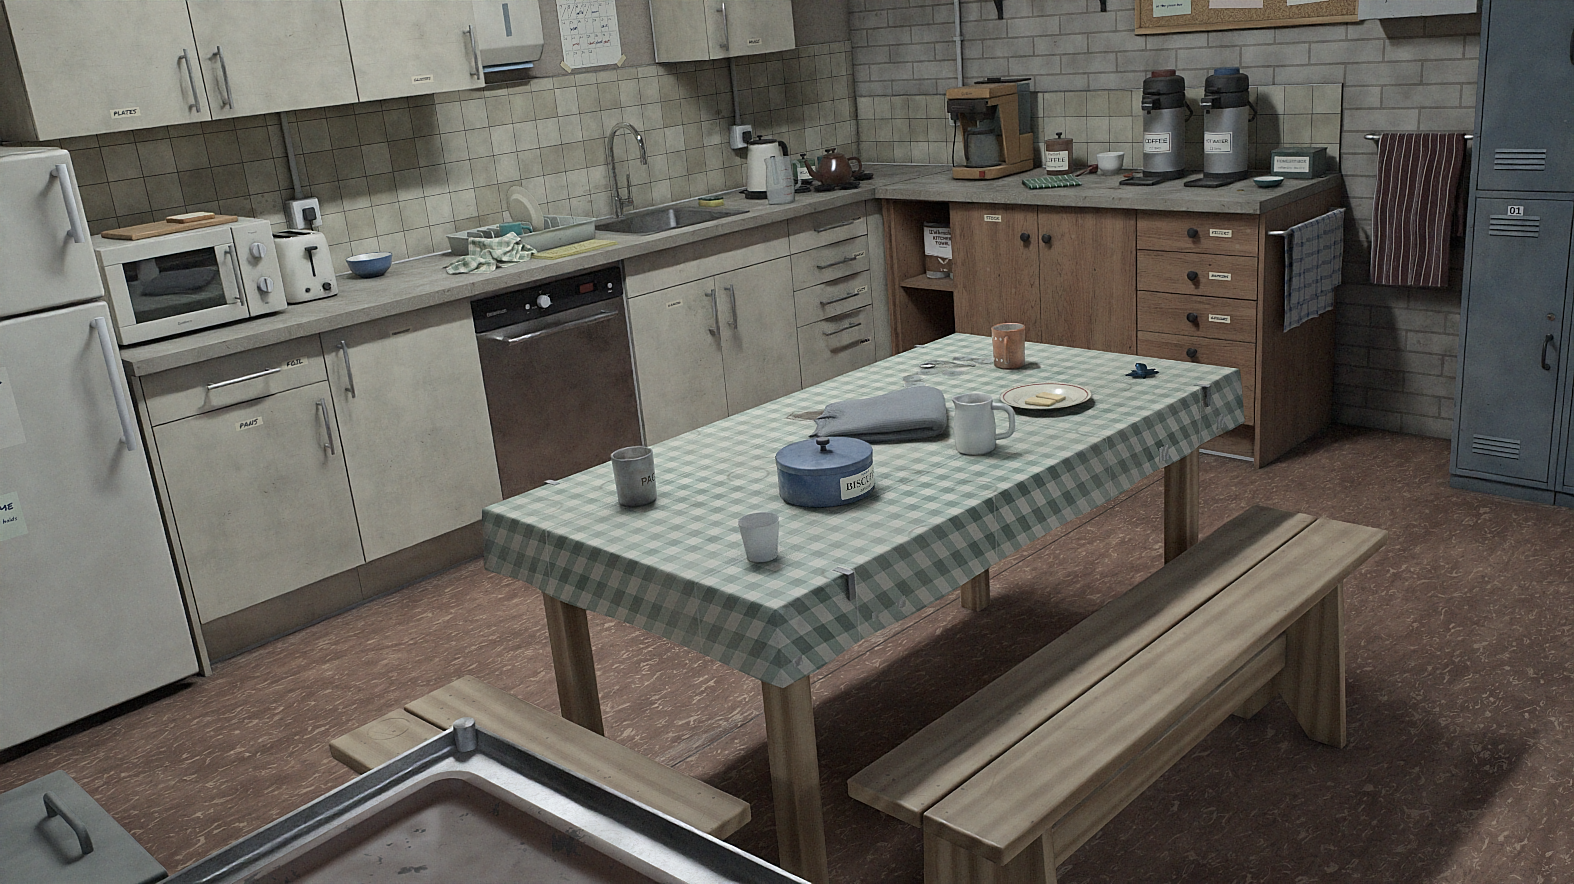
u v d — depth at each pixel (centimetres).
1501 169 379.9
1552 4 359.6
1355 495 417.0
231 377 357.4
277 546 374.4
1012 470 249.4
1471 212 388.8
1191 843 257.7
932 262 537.4
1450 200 426.7
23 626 325.5
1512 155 376.8
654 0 506.4
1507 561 363.1
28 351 316.6
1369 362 468.7
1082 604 360.8
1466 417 406.3
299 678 359.7
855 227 527.3
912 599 223.8
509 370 422.4
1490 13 370.8
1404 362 460.1
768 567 216.0
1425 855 248.1
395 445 396.1
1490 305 392.3
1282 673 288.8
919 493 242.2
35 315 317.0
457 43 417.3
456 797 138.4
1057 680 232.5
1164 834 261.1
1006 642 343.7
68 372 323.7
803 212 499.2
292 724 335.3
